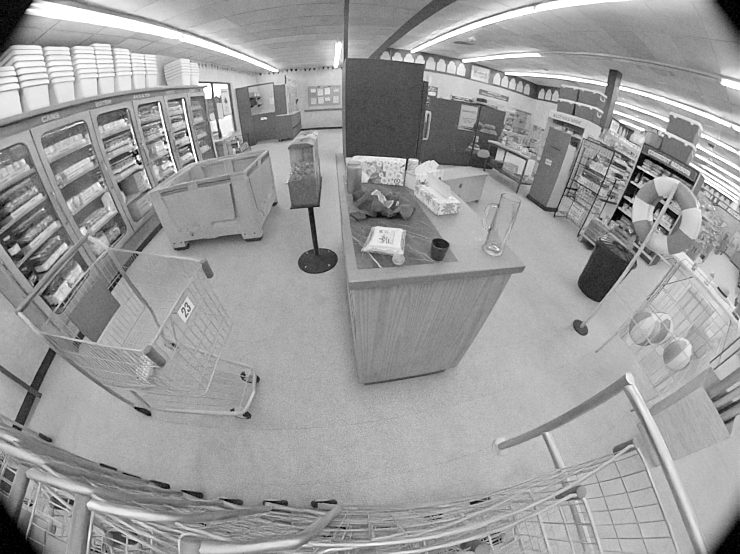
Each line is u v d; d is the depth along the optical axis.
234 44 2.863
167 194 1.766
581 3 1.127
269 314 1.654
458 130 4.436
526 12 2.051
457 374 1.358
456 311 0.890
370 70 1.021
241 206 2.050
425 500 0.821
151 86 1.783
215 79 4.117
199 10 1.211
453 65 7.723
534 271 2.167
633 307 1.774
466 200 3.128
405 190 1.192
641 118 4.790
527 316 1.714
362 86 1.080
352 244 0.797
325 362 1.399
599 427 0.961
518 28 2.948
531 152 3.436
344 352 1.461
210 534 0.174
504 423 1.101
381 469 0.945
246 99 5.723
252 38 2.789
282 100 6.049
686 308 0.844
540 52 3.835
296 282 1.922
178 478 0.724
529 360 1.410
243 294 1.787
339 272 2.037
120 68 1.109
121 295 1.636
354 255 0.751
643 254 2.613
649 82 2.062
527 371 1.347
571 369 1.323
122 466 0.632
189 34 1.677
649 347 1.357
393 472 0.934
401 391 1.277
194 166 2.407
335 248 2.301
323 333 1.562
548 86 7.632
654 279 2.210
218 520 0.267
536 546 0.533
